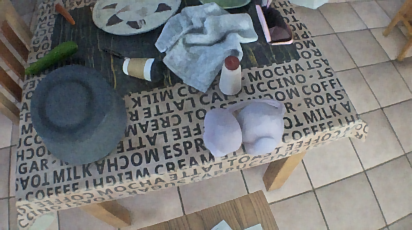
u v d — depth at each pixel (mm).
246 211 952
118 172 680
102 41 901
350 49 1931
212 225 928
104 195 702
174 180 724
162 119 756
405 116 1652
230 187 1449
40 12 1000
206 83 785
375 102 1705
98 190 671
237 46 805
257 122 614
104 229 1332
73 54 844
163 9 956
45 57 815
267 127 612
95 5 960
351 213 1362
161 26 929
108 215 1094
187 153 706
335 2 2204
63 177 671
